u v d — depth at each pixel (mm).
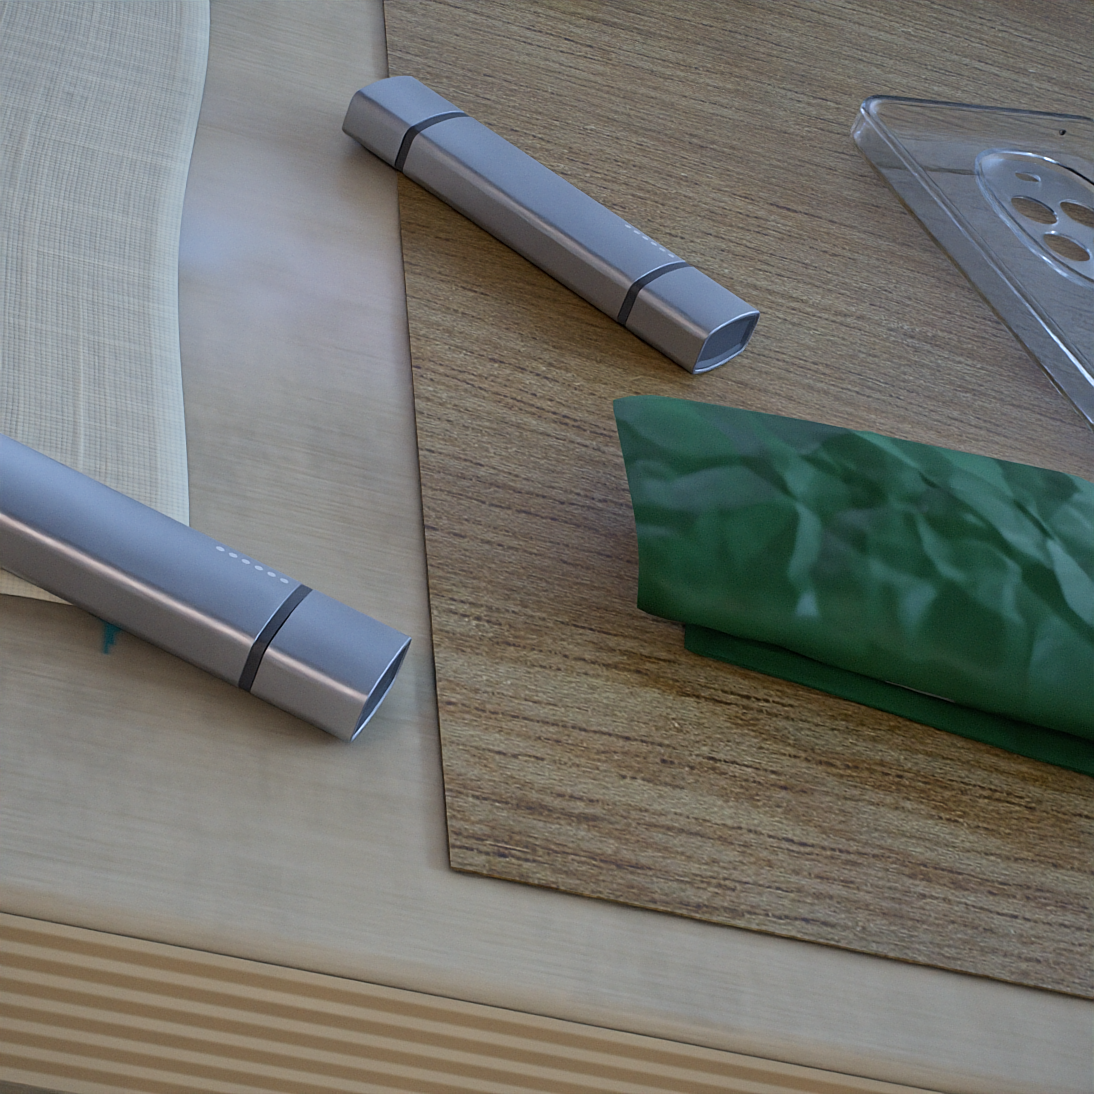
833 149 654
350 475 484
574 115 623
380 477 486
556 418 519
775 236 608
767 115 657
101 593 424
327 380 505
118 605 424
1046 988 434
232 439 481
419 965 394
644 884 421
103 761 405
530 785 431
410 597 461
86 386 478
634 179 608
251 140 567
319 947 390
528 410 518
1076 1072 422
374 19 631
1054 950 442
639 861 425
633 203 598
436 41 630
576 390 529
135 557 425
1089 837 469
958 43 733
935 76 710
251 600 426
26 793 394
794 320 580
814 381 563
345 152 576
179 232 528
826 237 616
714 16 694
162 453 470
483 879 412
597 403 528
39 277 500
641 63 657
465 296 543
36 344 483
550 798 430
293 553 460
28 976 386
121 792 401
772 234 609
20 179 524
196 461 472
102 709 414
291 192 556
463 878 411
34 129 541
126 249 517
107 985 388
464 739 435
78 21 582
